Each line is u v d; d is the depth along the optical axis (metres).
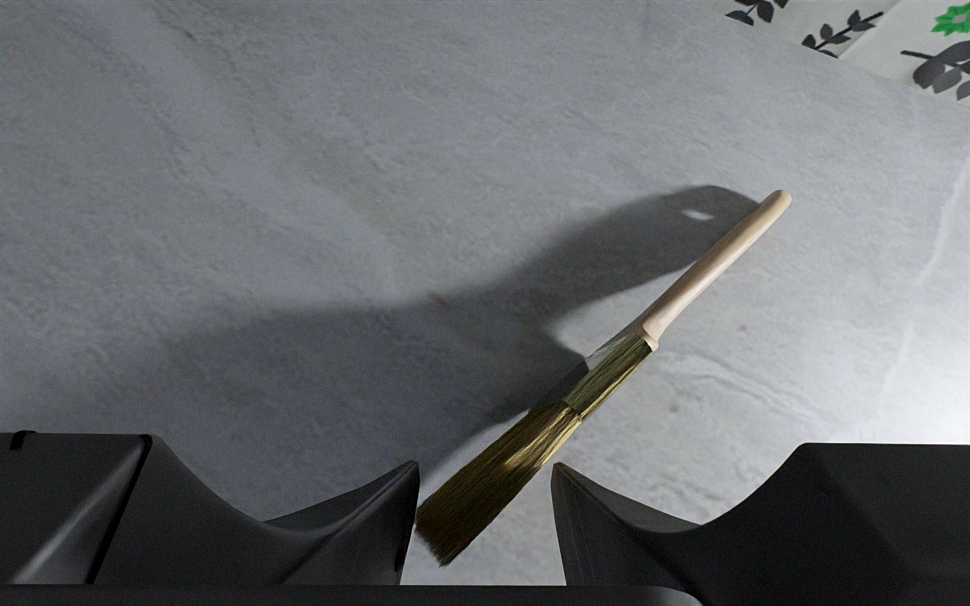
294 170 0.208
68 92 0.205
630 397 0.199
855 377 0.212
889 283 0.225
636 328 0.162
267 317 0.192
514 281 0.206
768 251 0.223
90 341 0.183
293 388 0.186
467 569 0.177
